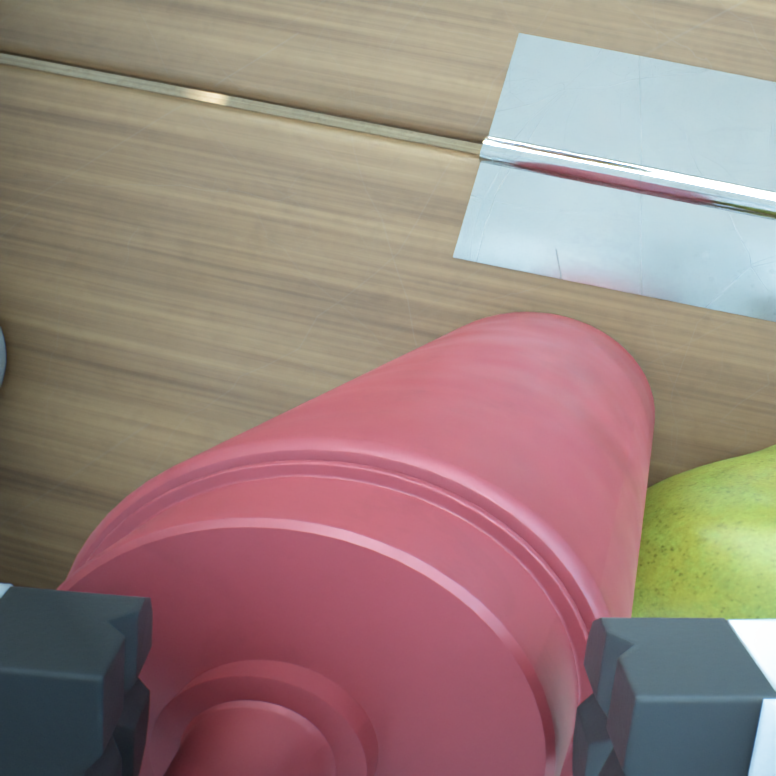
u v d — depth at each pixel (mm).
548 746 93
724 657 84
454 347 189
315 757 88
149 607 86
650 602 205
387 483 106
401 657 93
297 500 99
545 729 93
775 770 76
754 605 197
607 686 87
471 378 155
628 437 183
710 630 89
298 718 90
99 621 79
